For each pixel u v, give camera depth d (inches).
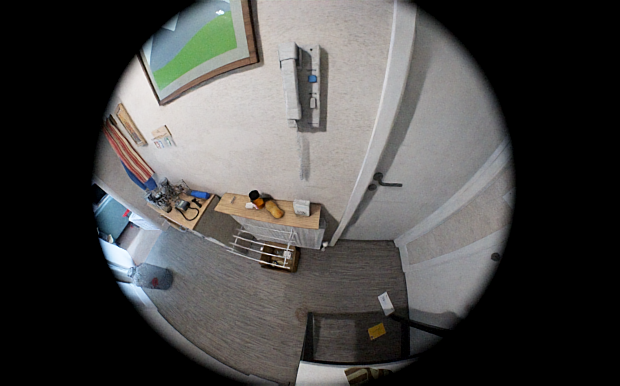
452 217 21.22
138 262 33.29
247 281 38.68
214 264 42.34
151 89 9.18
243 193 28.12
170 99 11.08
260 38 7.07
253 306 31.84
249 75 9.94
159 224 47.60
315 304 32.78
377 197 25.97
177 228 50.48
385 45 6.09
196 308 27.21
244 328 25.41
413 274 30.54
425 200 23.85
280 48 6.68
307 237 33.13
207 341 18.85
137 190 35.59
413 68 8.11
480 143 10.08
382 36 5.58
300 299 34.34
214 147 18.36
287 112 11.07
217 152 19.17
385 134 12.06
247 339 22.56
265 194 26.60
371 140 13.23
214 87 10.83
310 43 7.31
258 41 7.29
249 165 20.48
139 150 22.83
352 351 19.07
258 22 5.87
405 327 17.53
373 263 41.22
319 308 31.64
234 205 26.29
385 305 28.66
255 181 23.65
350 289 35.46
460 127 10.31
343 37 6.48
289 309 31.71
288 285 38.21
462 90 7.02
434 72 7.38
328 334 24.59
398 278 34.72
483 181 12.28
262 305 32.40
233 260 44.59
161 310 21.40
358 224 37.49
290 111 10.92
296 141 14.69
